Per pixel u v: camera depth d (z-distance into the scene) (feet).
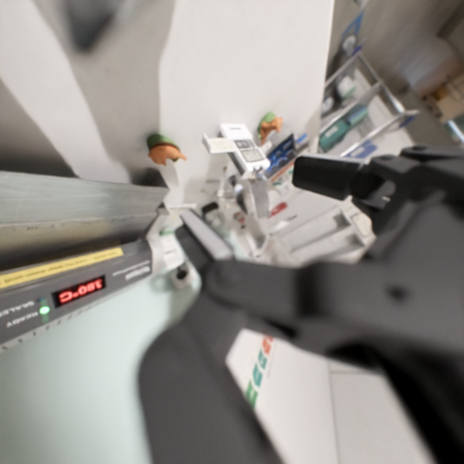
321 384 3.551
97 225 0.807
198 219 0.186
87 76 0.423
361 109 4.554
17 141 0.465
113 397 1.173
